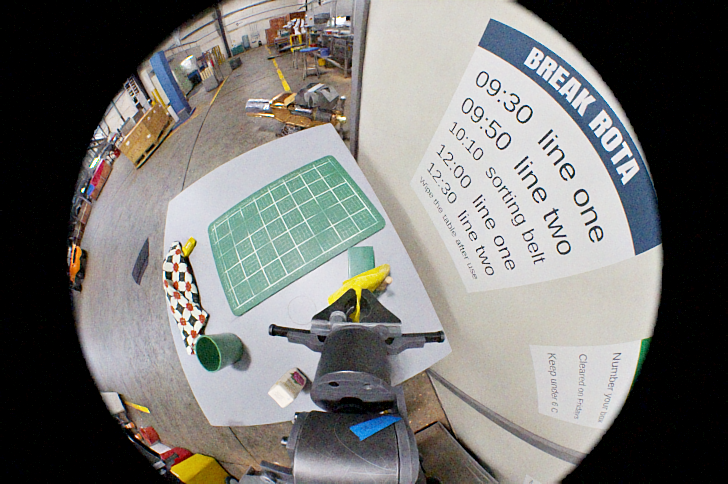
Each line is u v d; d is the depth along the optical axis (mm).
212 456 478
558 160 90
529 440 134
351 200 436
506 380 265
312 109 1140
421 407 904
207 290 346
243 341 325
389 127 362
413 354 351
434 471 409
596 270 77
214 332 320
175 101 1116
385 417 66
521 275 200
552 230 132
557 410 101
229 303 341
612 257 53
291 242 394
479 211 244
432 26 88
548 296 156
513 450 188
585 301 95
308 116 1179
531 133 105
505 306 249
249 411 272
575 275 109
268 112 1175
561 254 126
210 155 1358
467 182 242
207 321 324
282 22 3817
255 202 417
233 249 377
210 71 1564
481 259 280
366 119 438
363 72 306
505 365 267
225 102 1779
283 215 412
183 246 367
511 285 225
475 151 197
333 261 395
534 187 137
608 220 52
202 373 279
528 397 189
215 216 402
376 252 408
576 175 76
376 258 404
